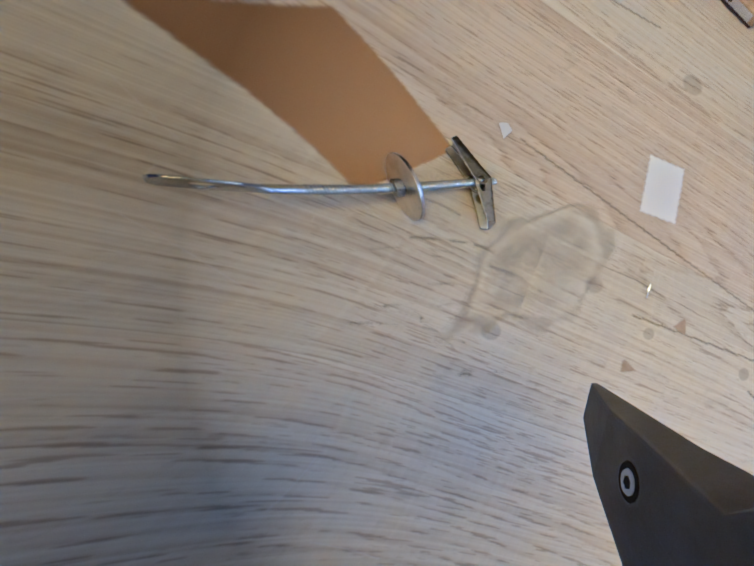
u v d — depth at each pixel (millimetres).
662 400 310
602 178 311
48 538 207
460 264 263
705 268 340
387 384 240
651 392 307
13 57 222
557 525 269
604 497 111
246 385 221
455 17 281
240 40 240
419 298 252
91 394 211
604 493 111
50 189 217
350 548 228
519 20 299
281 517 221
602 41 325
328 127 245
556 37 310
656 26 348
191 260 222
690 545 87
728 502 84
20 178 216
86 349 212
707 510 83
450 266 261
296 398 226
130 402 213
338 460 229
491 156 279
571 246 295
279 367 225
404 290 249
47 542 207
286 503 222
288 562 221
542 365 277
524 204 285
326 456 227
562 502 272
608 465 110
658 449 97
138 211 220
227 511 217
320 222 238
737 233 358
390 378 241
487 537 252
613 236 309
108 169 221
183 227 223
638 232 318
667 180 335
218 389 219
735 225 358
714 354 334
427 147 264
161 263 219
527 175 288
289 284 230
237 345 222
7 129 218
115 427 212
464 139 274
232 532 217
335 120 247
